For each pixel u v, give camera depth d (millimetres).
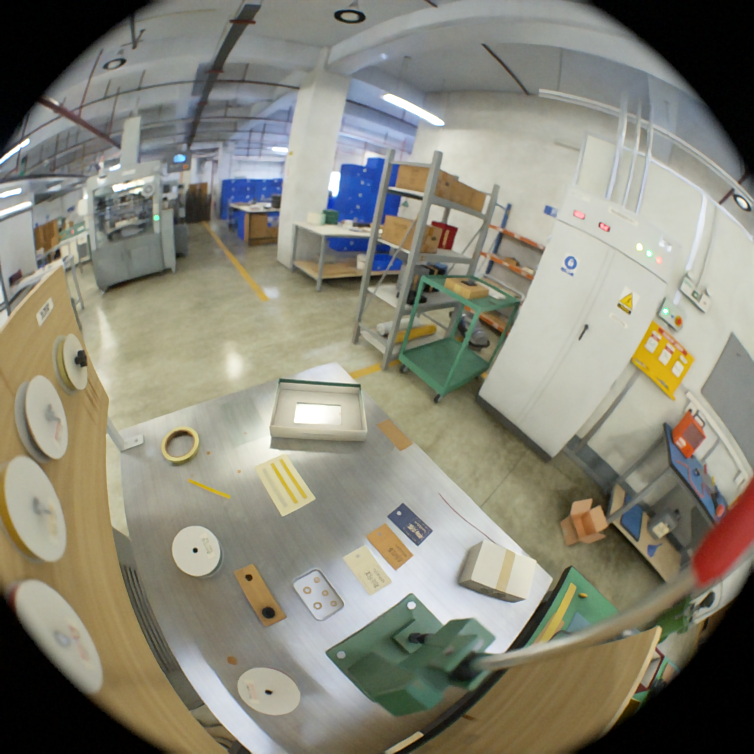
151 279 2993
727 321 474
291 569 366
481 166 2957
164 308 2399
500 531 478
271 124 5925
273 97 3054
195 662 169
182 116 2917
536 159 2291
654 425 1110
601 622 57
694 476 624
